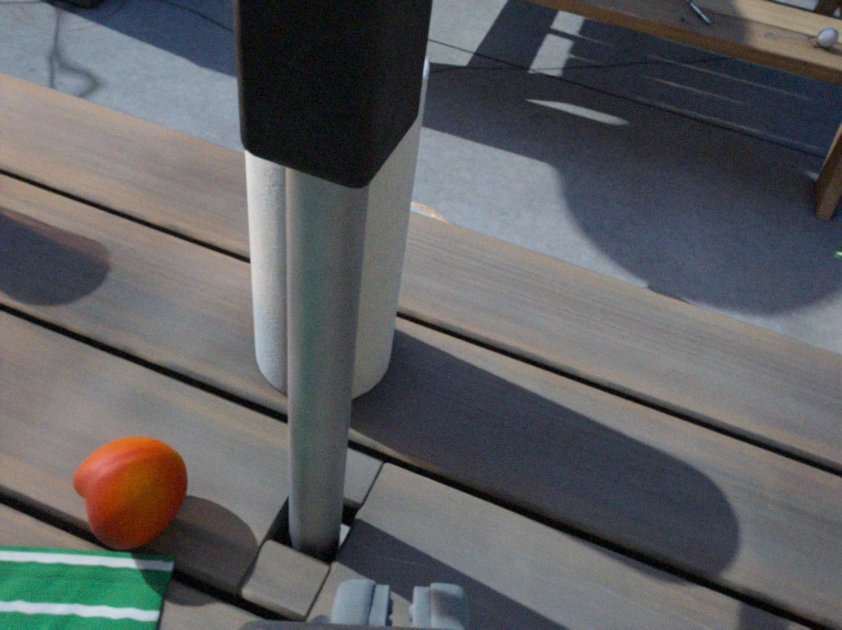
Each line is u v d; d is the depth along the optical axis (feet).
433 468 2.092
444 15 9.058
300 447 1.625
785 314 6.345
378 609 0.499
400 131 1.119
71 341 2.223
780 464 2.229
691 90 8.573
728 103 8.480
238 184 2.766
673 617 1.887
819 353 2.545
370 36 0.914
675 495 2.118
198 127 7.086
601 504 2.072
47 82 7.274
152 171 2.758
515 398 2.274
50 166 2.712
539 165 7.312
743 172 7.632
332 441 1.607
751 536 2.062
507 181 7.090
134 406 2.104
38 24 7.918
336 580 1.849
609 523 2.037
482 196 6.902
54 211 2.566
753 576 1.985
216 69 7.751
